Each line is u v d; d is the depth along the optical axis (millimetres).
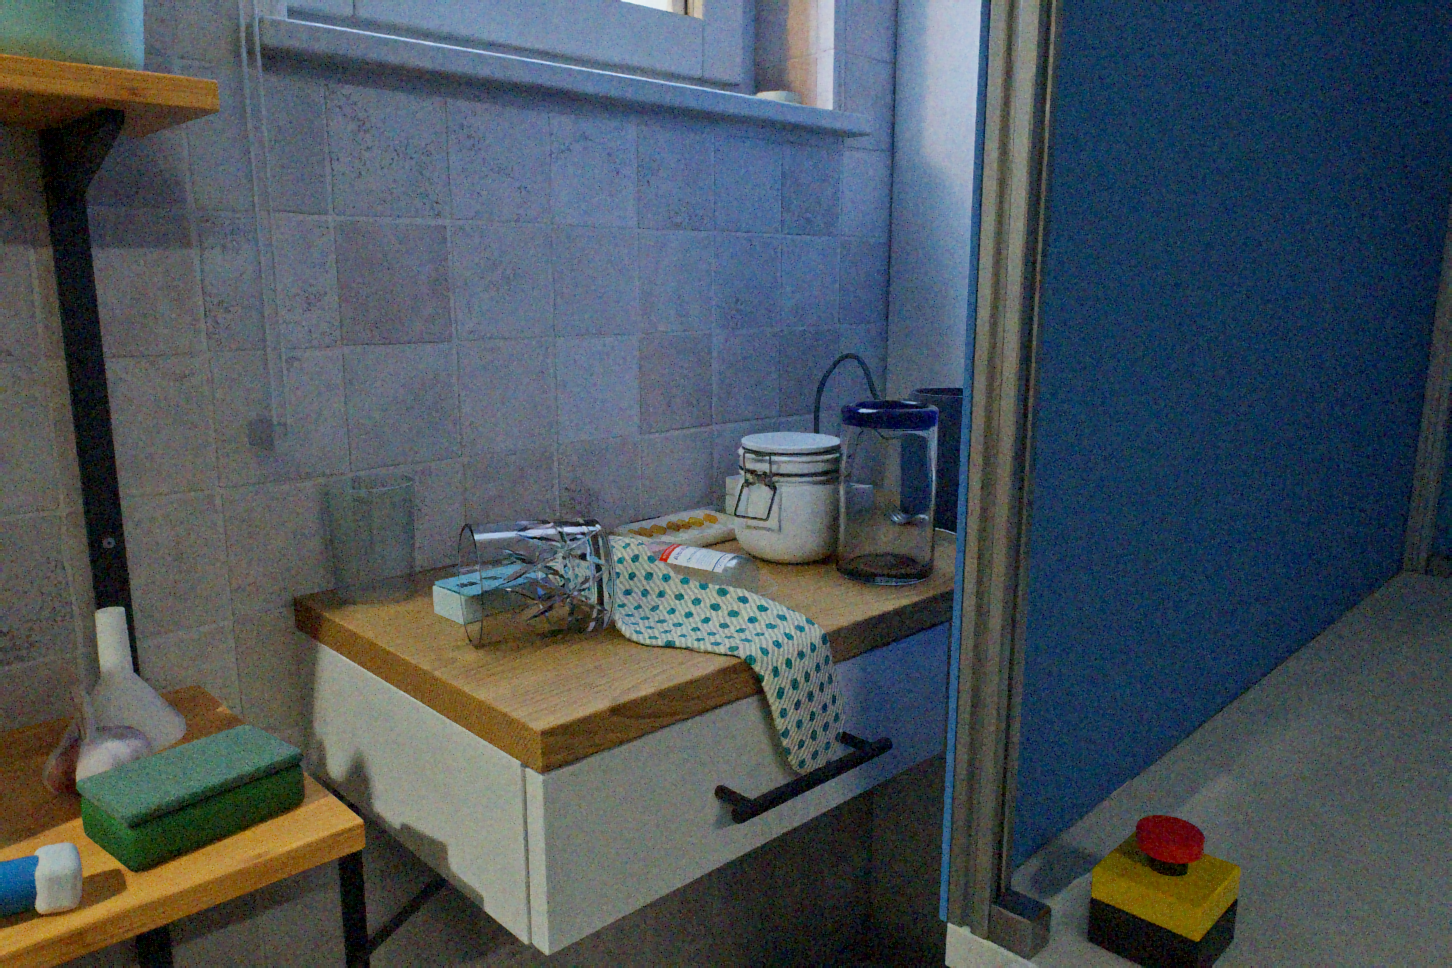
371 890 952
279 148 805
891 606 835
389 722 755
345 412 873
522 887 645
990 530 641
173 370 776
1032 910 667
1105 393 761
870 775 845
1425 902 722
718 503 1187
